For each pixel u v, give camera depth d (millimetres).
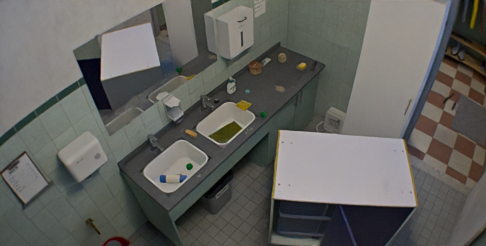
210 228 2834
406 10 1928
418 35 1973
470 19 4084
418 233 2656
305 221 2597
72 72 1651
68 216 2064
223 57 2691
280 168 2211
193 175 2227
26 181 1642
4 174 1498
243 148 2506
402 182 2073
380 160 2217
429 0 1763
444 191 2944
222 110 2734
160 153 2372
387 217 2076
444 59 4602
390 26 2086
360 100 2668
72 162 1739
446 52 4504
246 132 2492
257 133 2581
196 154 2430
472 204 2438
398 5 1947
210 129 2699
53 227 1978
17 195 1609
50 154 1749
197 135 2487
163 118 2450
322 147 2326
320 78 3432
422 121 3659
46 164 1750
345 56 3045
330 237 2225
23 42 1322
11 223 1640
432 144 3397
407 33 2025
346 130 2985
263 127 2618
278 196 2056
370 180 2104
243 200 3031
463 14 3860
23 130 1529
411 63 2138
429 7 1794
